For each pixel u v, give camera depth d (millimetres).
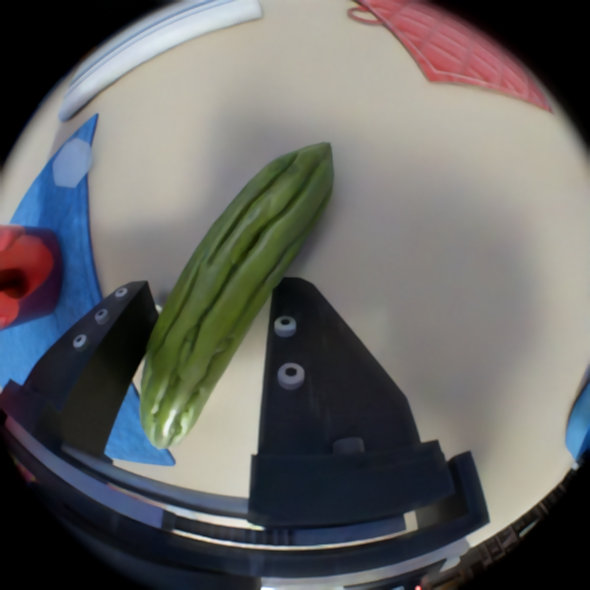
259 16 79
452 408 120
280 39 90
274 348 65
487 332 112
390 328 114
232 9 67
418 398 119
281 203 77
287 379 53
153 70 95
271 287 89
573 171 84
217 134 104
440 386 118
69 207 109
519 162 94
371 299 113
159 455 132
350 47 89
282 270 88
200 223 112
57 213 110
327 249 111
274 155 105
